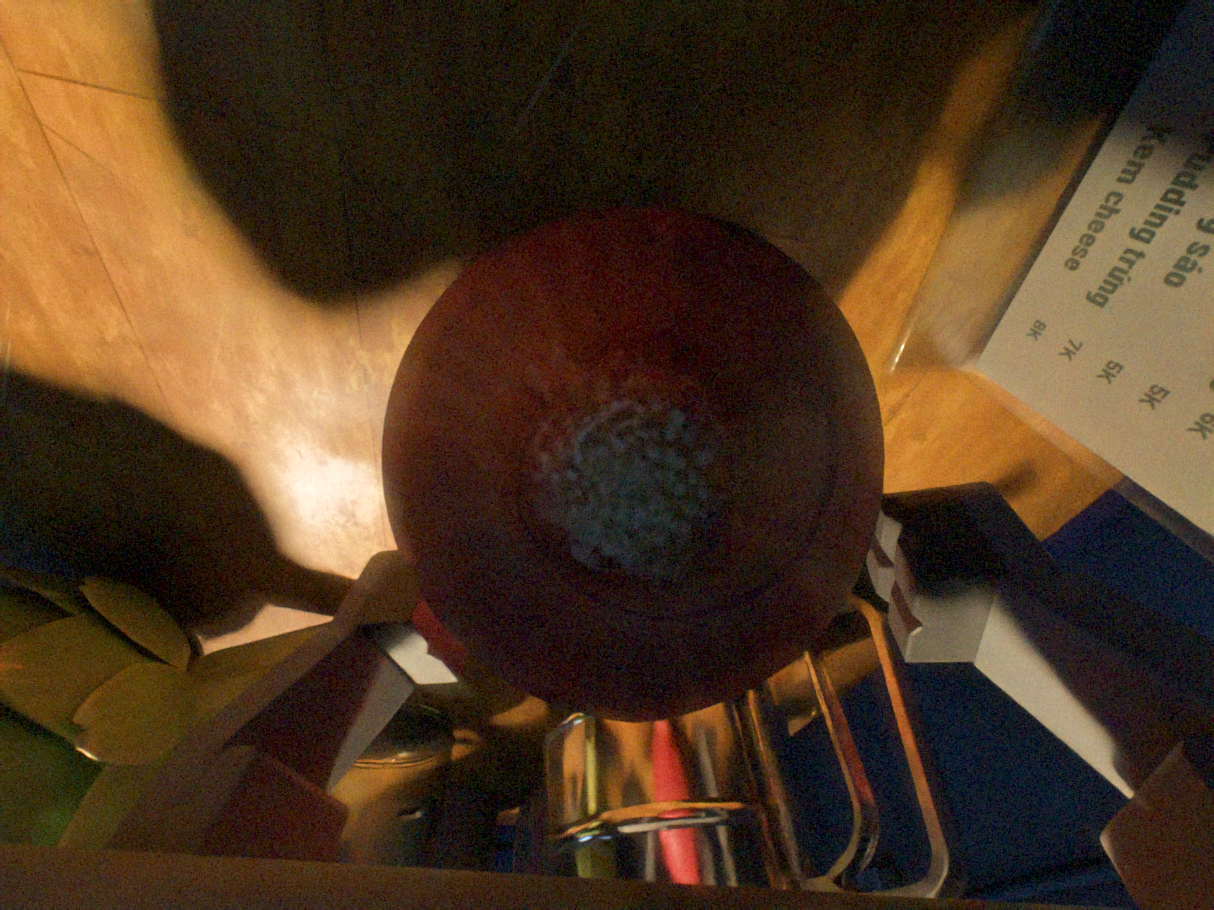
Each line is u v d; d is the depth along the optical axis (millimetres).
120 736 107
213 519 135
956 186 90
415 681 84
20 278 89
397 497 53
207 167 80
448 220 88
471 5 69
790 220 92
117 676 111
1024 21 74
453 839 296
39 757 99
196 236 87
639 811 140
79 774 104
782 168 86
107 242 86
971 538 59
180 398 109
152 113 75
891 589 68
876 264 99
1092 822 542
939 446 135
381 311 98
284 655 147
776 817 142
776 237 94
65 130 75
